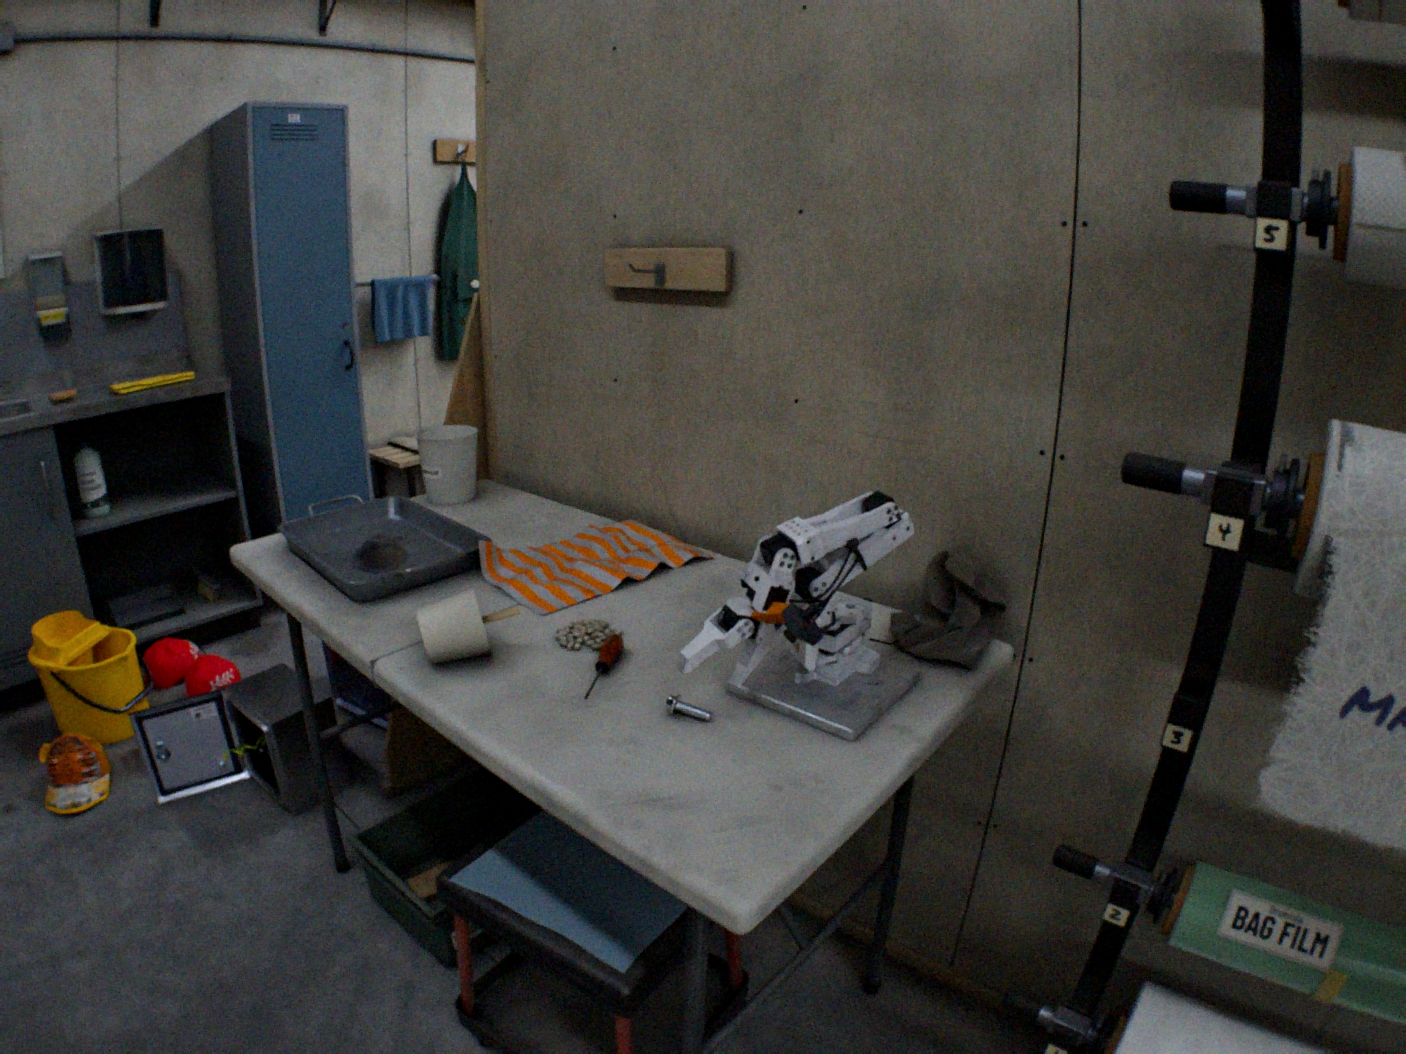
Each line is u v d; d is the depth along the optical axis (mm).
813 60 1067
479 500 1631
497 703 900
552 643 1044
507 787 1714
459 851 1636
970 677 955
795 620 798
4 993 1051
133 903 1363
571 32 1362
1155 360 869
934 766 1214
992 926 1199
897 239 1058
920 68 967
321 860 1576
